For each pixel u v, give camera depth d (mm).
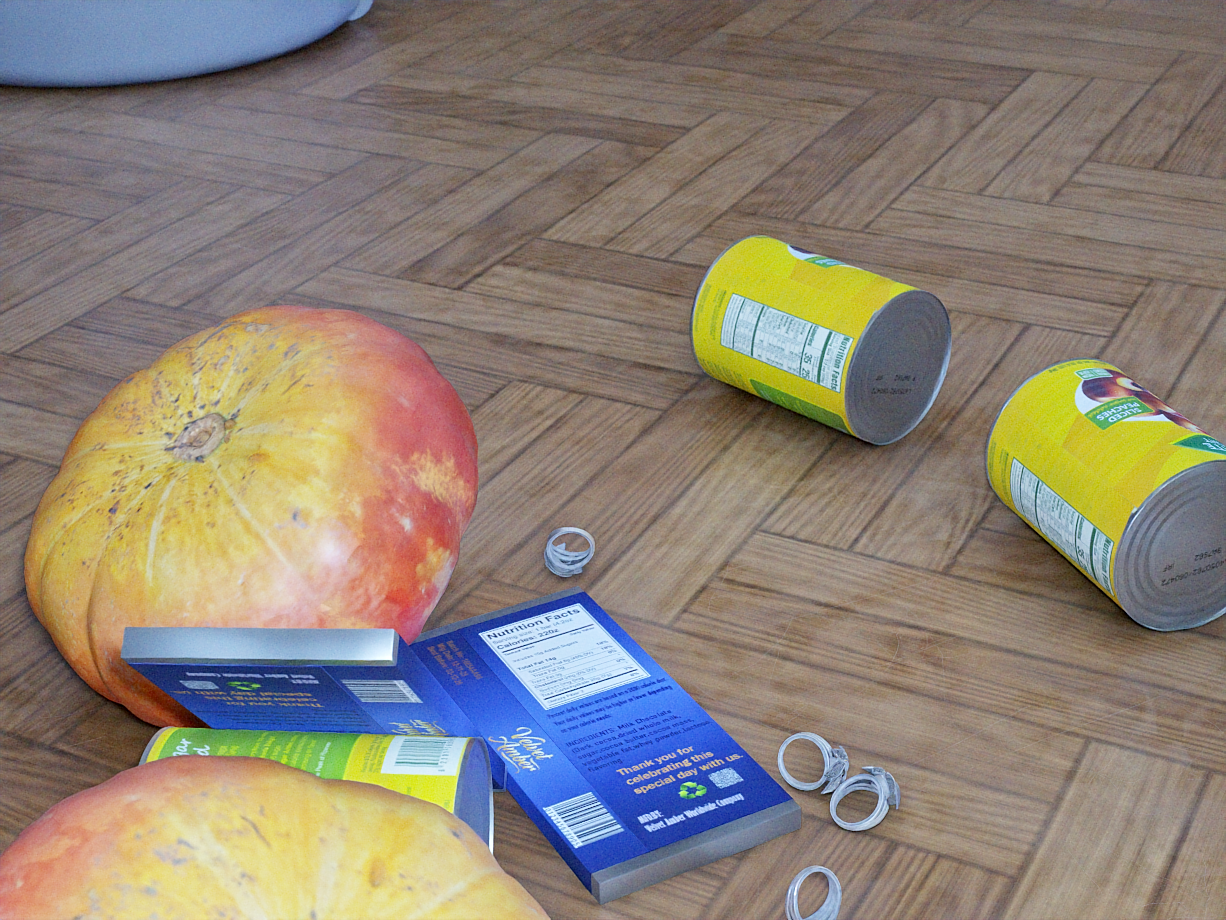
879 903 652
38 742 745
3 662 793
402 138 1350
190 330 1076
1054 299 1081
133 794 501
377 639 551
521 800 700
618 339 1050
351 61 1513
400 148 1332
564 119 1376
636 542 863
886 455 927
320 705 598
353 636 553
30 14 1428
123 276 1147
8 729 753
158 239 1197
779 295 930
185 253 1175
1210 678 760
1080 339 1034
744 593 824
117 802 498
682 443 944
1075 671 767
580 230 1190
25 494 917
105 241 1196
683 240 1172
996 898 653
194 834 490
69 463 757
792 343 919
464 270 1140
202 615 683
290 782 515
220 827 492
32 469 939
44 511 745
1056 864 667
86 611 711
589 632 784
